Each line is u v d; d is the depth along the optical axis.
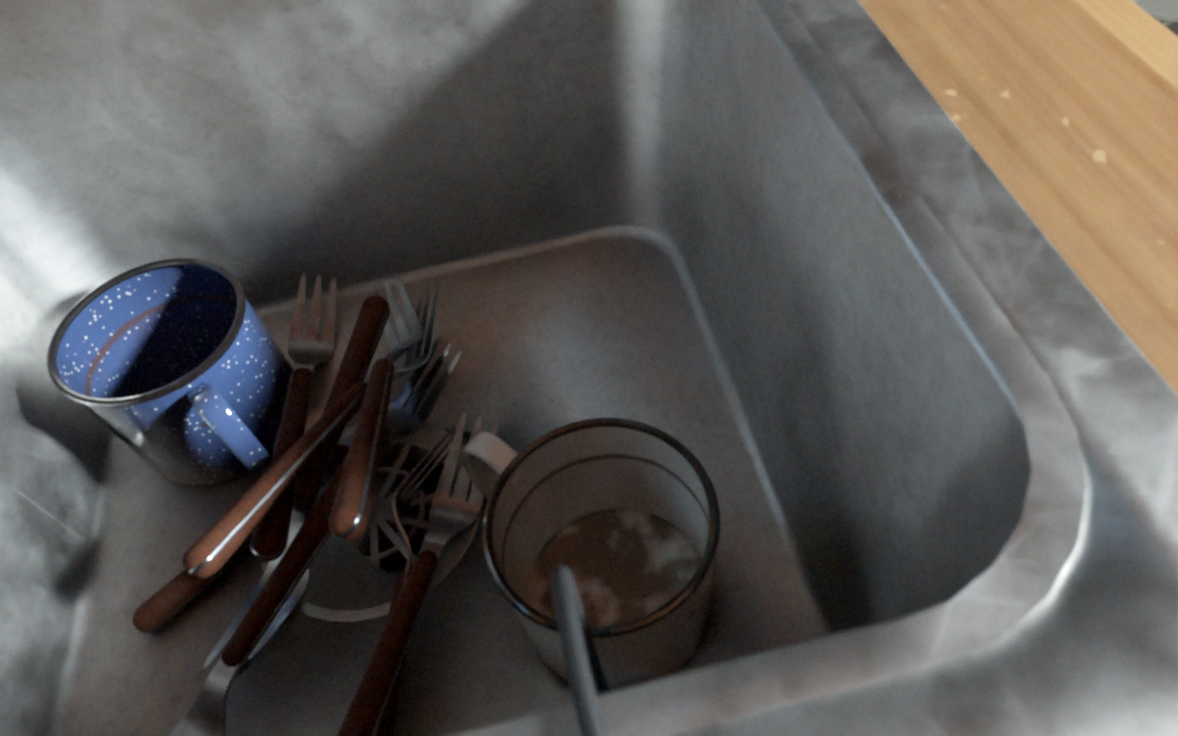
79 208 0.435
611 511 0.395
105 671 0.381
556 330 0.473
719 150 0.378
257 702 0.364
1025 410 0.189
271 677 0.370
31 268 0.428
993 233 0.223
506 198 0.484
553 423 0.434
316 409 0.458
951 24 0.286
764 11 0.297
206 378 0.381
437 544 0.379
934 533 0.240
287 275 0.493
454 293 0.500
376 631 0.377
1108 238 0.222
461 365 0.465
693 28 0.382
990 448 0.202
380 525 0.410
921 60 0.276
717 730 0.156
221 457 0.417
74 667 0.382
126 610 0.398
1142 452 0.181
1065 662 0.157
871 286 0.250
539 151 0.465
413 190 0.467
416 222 0.484
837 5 0.295
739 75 0.332
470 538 0.399
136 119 0.408
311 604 0.389
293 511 0.397
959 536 0.220
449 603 0.381
